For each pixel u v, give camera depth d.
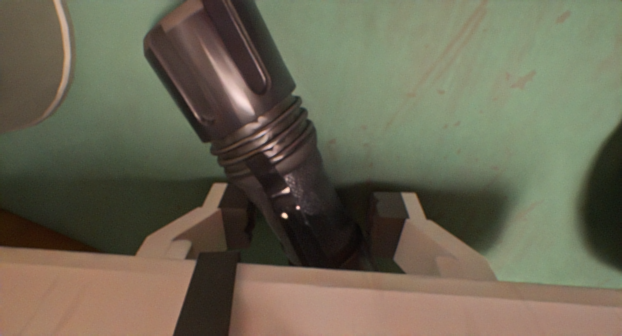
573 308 0.061
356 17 0.091
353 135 0.109
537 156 0.110
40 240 0.130
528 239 0.128
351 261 0.106
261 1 0.090
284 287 0.065
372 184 0.119
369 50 0.095
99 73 0.102
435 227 0.093
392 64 0.097
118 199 0.127
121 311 0.061
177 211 0.129
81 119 0.110
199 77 0.073
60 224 0.135
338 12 0.090
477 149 0.110
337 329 0.058
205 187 0.123
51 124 0.112
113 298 0.064
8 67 0.078
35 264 0.071
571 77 0.096
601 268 0.134
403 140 0.109
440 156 0.112
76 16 0.094
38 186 0.126
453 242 0.088
